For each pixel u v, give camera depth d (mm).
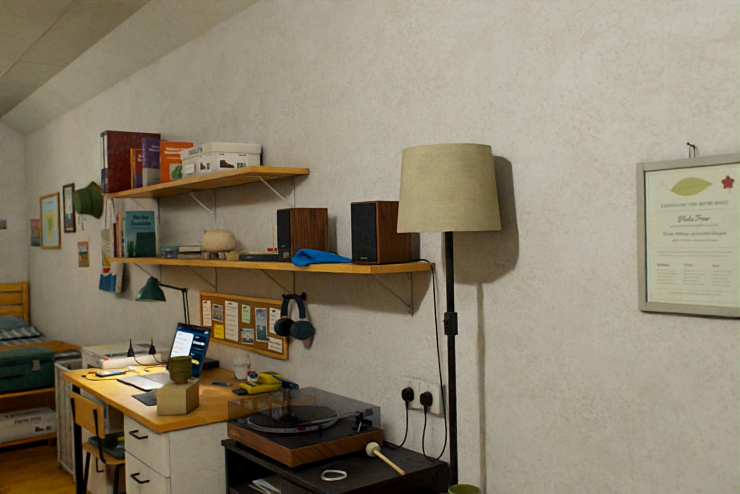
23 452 4506
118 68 4197
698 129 1468
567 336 1746
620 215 1620
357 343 2447
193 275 3538
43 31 3792
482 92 1951
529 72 1818
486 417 1971
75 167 5189
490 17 1920
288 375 2824
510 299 1890
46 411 4427
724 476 1442
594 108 1667
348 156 2460
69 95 4998
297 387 2585
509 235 1887
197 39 3430
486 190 1767
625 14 1595
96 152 4771
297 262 2238
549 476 1801
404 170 1820
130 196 3714
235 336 3155
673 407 1528
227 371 3151
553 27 1754
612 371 1647
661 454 1553
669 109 1518
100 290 4779
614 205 1632
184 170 3034
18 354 4232
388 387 2316
